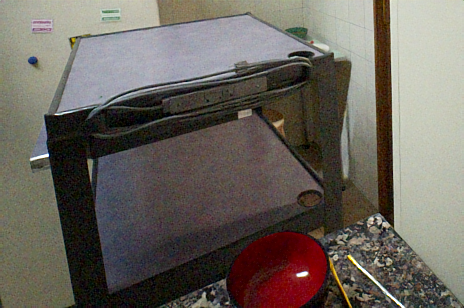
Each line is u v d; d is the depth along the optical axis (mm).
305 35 2212
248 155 1214
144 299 766
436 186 484
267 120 1423
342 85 2097
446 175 465
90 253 705
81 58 999
